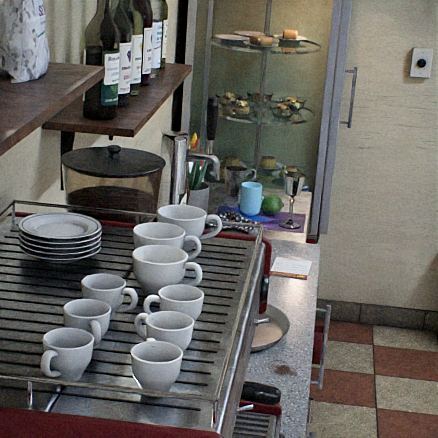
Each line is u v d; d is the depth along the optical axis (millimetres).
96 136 2759
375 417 4014
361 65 4509
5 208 1760
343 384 4263
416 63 4441
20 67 1591
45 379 1182
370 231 4740
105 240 1742
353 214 4724
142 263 1488
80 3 2440
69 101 1541
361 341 4681
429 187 4644
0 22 1613
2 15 1607
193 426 1173
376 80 4522
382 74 4511
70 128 2211
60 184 2428
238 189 3673
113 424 1158
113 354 1334
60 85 1582
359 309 4854
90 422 1160
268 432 1825
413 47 4454
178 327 1348
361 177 4665
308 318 2614
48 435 1170
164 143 2800
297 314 2633
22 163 2102
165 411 1202
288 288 2799
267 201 3467
